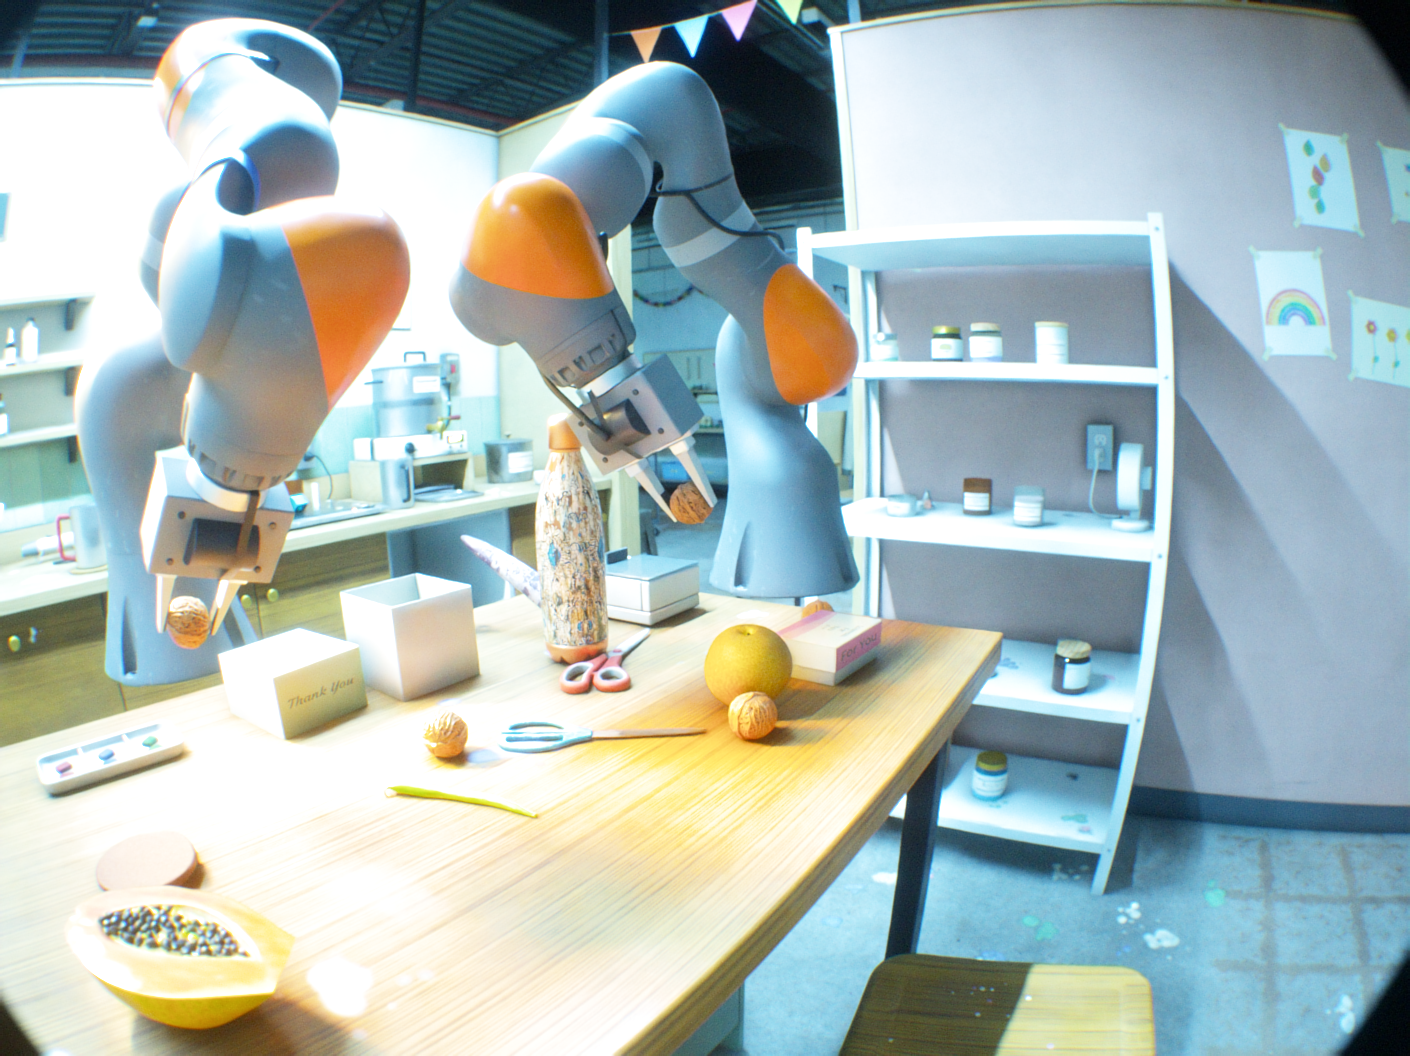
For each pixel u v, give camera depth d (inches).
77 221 61.69
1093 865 66.41
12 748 20.18
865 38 78.48
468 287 26.52
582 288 26.23
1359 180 47.77
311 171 19.25
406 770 23.48
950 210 77.75
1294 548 60.57
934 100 75.71
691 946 15.17
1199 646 68.47
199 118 18.45
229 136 17.27
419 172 105.12
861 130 81.70
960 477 82.80
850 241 67.61
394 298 17.54
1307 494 58.96
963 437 81.86
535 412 120.34
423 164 105.46
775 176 237.70
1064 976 23.36
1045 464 76.78
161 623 19.87
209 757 22.86
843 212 306.57
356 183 96.13
